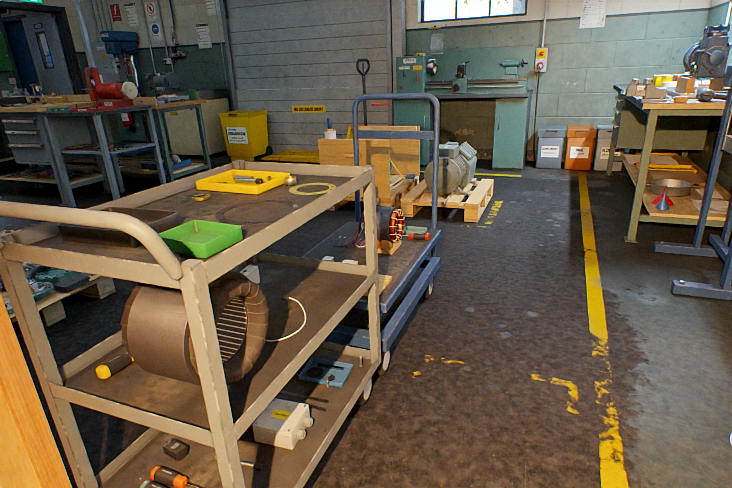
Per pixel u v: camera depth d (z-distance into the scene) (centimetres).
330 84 595.0
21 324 96.7
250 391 101.0
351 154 360.7
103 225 66.9
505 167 502.1
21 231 95.5
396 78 523.2
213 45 649.7
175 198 127.6
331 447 147.7
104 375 105.8
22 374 98.8
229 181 143.1
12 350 96.5
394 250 206.5
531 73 509.4
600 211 359.5
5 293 229.1
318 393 149.9
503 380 175.0
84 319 232.3
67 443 107.8
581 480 132.4
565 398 164.5
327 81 595.1
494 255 287.2
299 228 350.7
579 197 397.4
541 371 179.1
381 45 553.9
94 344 210.2
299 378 156.5
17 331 223.9
